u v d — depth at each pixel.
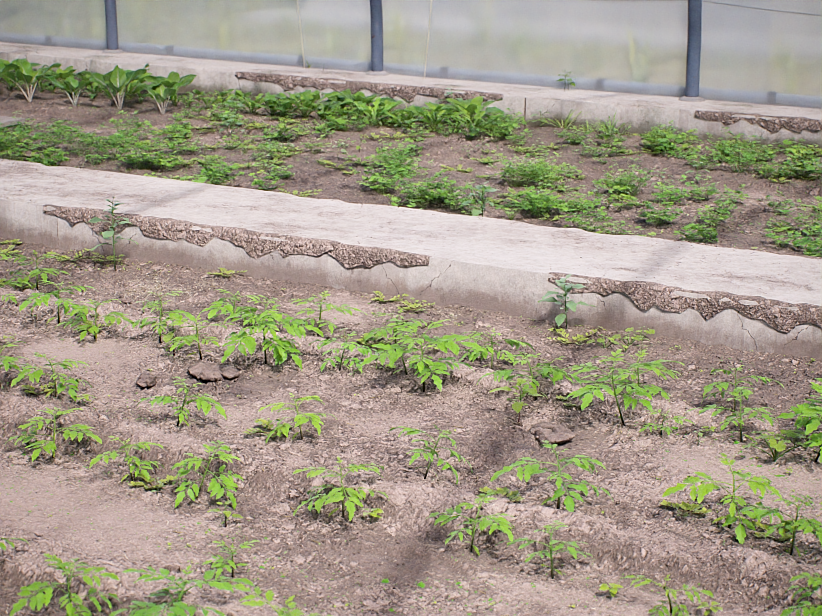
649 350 4.174
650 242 4.790
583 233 4.891
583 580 2.855
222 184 6.109
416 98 7.871
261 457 3.307
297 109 7.866
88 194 5.334
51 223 5.164
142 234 5.011
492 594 2.789
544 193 5.724
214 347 4.090
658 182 5.868
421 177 6.255
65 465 3.364
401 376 3.867
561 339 4.256
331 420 3.562
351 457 3.367
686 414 3.606
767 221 5.456
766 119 7.113
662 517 3.081
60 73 8.433
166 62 8.625
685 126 7.291
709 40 7.485
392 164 6.453
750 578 2.805
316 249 4.732
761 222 5.569
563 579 2.863
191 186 5.487
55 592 2.718
